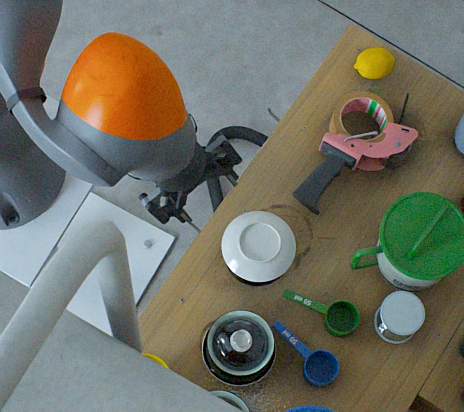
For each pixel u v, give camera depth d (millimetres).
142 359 405
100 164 1184
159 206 1402
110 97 1152
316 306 1678
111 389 395
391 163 1771
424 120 1832
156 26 2844
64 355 398
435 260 1621
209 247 1739
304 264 1735
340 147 1743
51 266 315
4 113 1603
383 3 2898
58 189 1932
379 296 1722
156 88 1163
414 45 2857
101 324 2551
